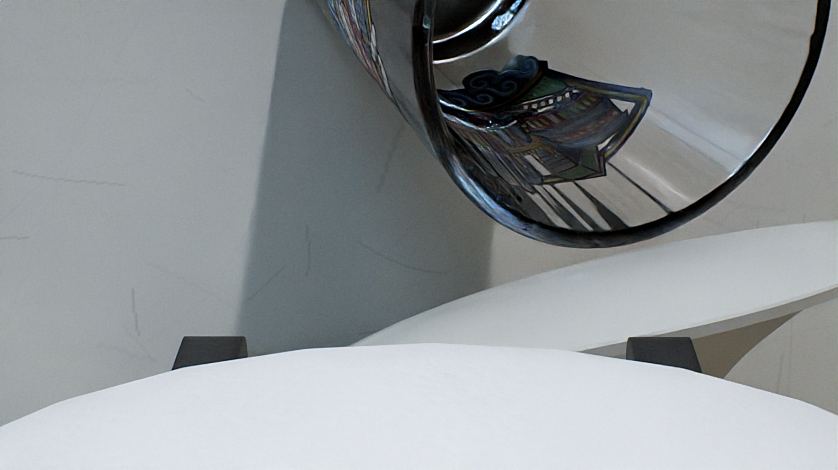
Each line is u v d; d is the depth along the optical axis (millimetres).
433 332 142
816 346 262
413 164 216
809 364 263
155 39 193
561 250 232
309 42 202
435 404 58
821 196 250
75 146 194
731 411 61
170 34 194
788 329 258
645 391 61
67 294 201
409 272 222
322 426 57
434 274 224
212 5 195
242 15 197
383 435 56
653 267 147
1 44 186
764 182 244
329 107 207
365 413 57
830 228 156
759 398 64
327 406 58
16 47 186
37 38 187
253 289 212
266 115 204
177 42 195
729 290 139
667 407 60
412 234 220
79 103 192
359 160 212
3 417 203
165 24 193
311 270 215
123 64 193
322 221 213
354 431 56
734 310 136
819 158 247
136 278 204
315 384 61
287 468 54
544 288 147
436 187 219
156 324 208
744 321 136
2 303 197
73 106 192
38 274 198
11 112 189
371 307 221
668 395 61
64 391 206
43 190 194
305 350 66
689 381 64
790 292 139
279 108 204
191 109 199
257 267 211
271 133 205
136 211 201
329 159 210
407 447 55
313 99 206
